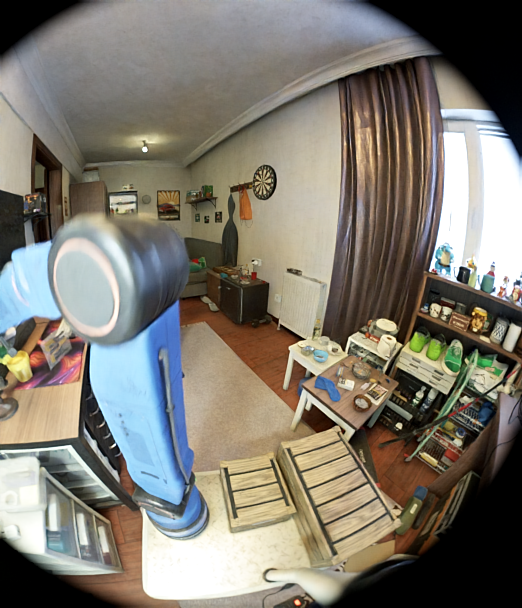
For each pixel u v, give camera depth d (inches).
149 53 35.17
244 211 106.82
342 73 36.74
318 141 61.64
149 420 8.61
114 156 129.97
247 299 98.34
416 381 37.18
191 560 13.83
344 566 12.94
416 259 39.59
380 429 41.26
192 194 162.40
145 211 171.79
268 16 21.87
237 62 42.92
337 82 44.56
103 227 5.33
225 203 131.49
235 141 107.72
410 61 19.30
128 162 148.14
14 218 34.38
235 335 93.51
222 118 86.97
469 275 25.55
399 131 33.65
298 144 70.14
